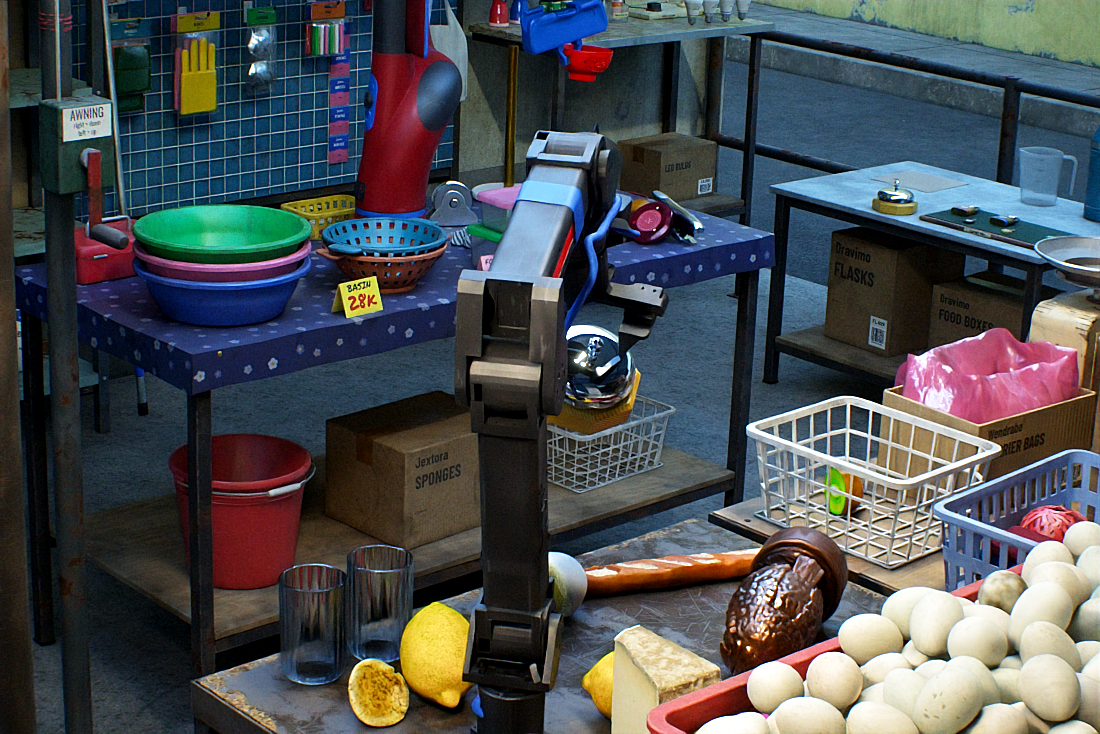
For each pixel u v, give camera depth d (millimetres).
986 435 2428
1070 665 1653
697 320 6392
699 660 1782
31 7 5129
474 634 1865
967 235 5232
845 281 5705
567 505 4241
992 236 5206
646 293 2020
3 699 1894
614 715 1846
